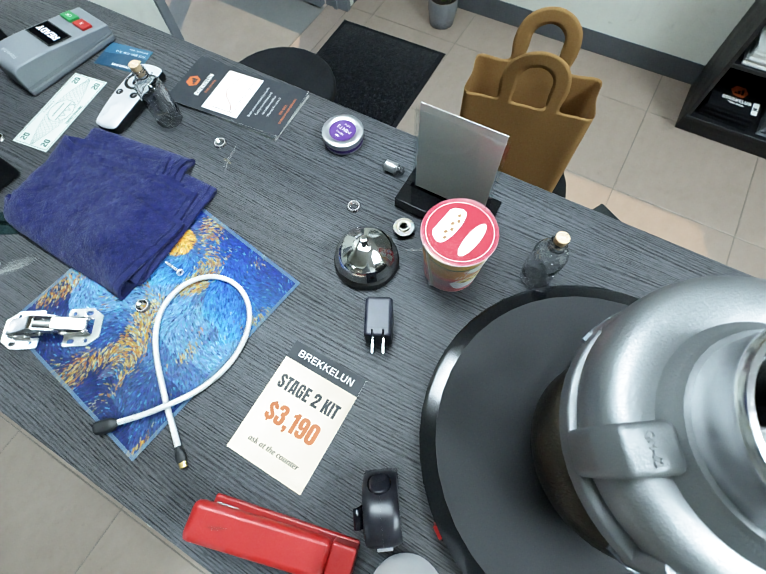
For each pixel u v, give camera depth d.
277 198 0.592
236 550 0.377
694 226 1.679
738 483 0.183
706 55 1.849
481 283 0.531
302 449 0.460
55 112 0.670
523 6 2.070
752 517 0.187
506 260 0.543
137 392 0.490
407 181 0.572
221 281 0.543
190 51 0.716
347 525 0.431
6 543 1.322
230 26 2.243
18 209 0.555
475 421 0.419
